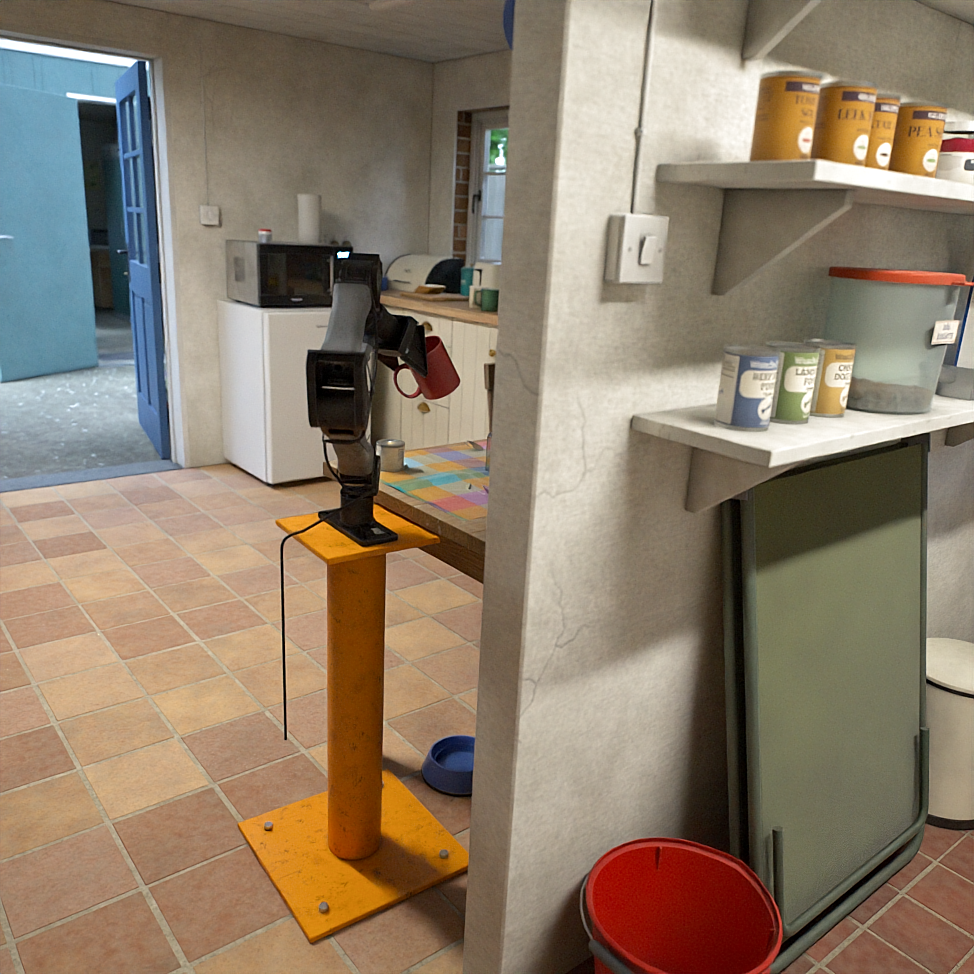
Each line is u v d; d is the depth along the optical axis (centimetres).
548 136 103.7
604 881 144.8
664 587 140.4
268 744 214.5
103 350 780.2
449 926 162.0
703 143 118.4
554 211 105.1
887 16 137.4
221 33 395.5
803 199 114.2
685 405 131.2
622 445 124.4
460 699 239.7
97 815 186.4
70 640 260.4
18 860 172.5
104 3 363.5
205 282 420.9
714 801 170.4
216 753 209.9
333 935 158.6
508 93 424.4
